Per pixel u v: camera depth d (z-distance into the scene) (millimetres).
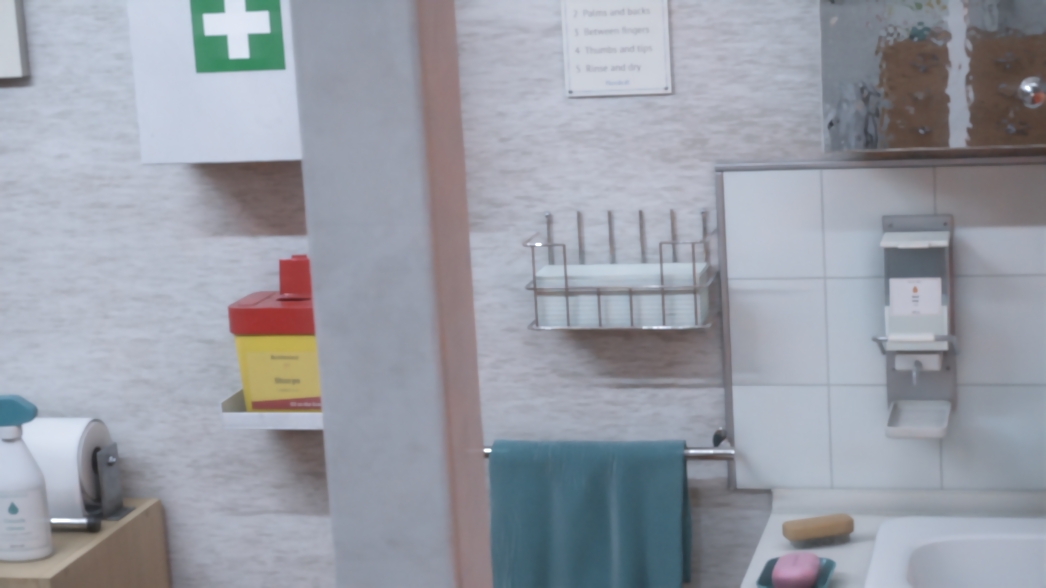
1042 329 2781
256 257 3037
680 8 2820
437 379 608
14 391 3175
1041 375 2794
